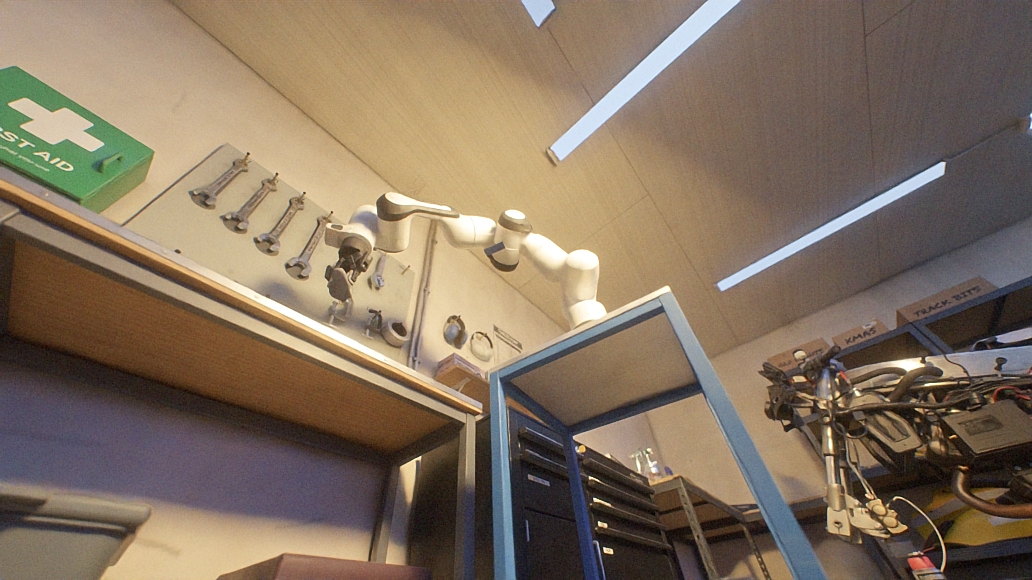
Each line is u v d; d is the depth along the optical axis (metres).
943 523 2.259
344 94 1.852
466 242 1.193
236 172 1.323
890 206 2.565
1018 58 1.915
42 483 0.694
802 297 3.234
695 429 3.628
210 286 0.663
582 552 0.855
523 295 3.008
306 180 1.665
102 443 0.779
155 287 0.613
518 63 1.798
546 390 0.903
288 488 1.008
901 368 1.377
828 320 3.276
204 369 0.847
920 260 2.980
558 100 1.932
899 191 2.420
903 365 1.398
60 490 0.706
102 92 1.142
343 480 1.135
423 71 1.799
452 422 1.039
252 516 0.916
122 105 1.172
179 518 0.814
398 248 1.094
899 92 2.004
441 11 1.633
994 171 2.407
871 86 1.973
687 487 1.841
